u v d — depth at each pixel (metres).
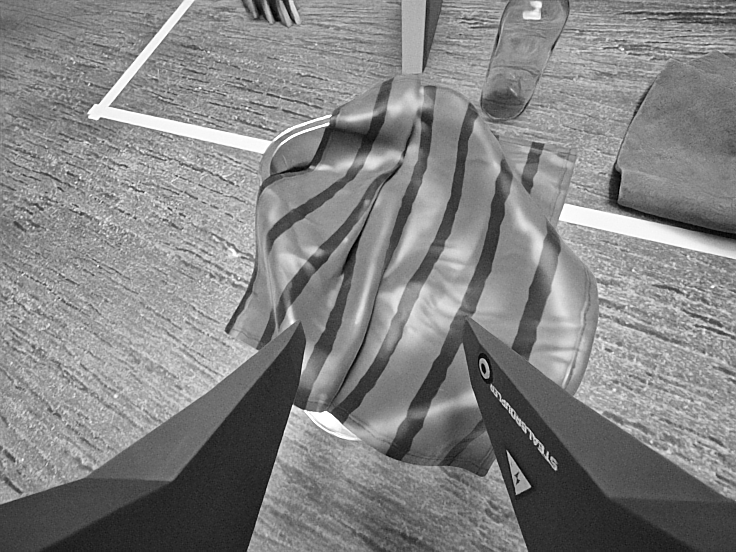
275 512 0.171
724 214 0.166
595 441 0.050
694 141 0.202
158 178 0.271
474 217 0.191
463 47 0.272
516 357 0.073
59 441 0.202
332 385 0.152
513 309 0.163
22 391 0.219
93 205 0.271
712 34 0.238
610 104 0.230
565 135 0.226
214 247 0.237
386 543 0.159
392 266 0.203
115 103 0.316
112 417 0.203
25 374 0.223
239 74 0.304
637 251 0.191
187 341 0.213
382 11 0.305
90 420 0.204
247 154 0.266
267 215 0.191
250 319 0.211
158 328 0.220
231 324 0.212
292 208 0.199
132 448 0.054
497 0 0.287
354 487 0.169
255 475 0.072
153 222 0.255
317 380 0.152
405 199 0.213
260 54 0.310
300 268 0.179
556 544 0.055
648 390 0.165
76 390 0.213
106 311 0.231
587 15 0.264
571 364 0.139
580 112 0.231
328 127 0.213
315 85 0.283
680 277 0.182
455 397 0.142
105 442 0.198
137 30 0.356
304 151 0.227
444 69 0.266
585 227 0.201
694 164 0.201
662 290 0.181
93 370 0.216
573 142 0.223
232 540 0.065
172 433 0.057
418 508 0.162
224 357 0.206
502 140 0.231
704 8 0.248
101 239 0.256
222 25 0.336
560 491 0.052
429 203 0.214
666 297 0.179
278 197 0.198
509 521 0.155
